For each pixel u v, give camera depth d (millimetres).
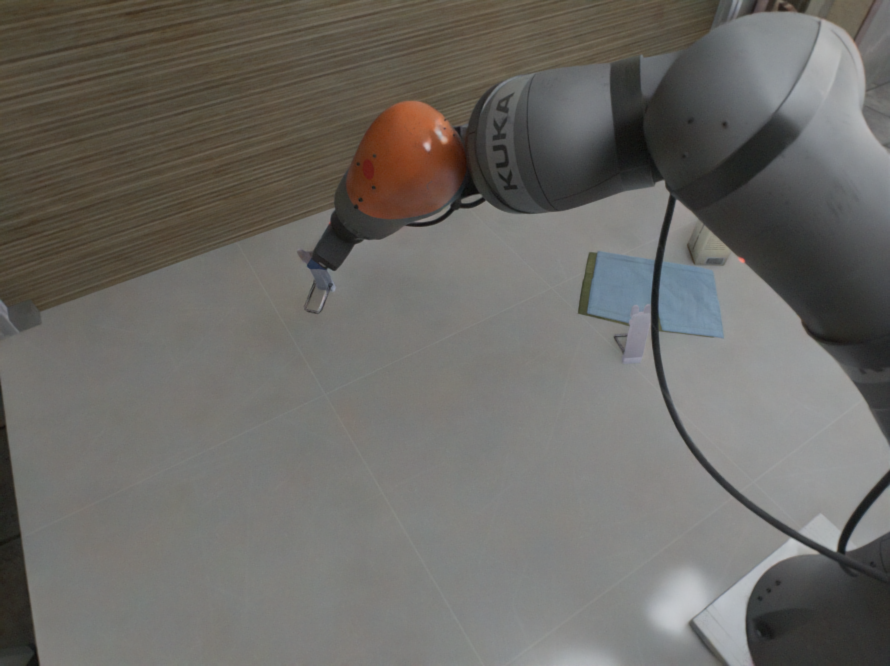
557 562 768
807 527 784
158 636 706
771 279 415
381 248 1185
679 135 381
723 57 362
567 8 1254
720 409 929
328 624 717
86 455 869
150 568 760
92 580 749
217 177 1079
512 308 1075
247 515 809
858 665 556
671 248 1190
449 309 1073
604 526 801
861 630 548
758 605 696
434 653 696
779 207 364
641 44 1453
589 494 832
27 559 766
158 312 1064
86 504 818
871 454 876
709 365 989
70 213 977
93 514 808
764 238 384
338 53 1045
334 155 1185
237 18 916
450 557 772
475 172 567
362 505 820
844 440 892
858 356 407
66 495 826
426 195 667
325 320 1053
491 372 977
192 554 773
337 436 894
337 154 1188
